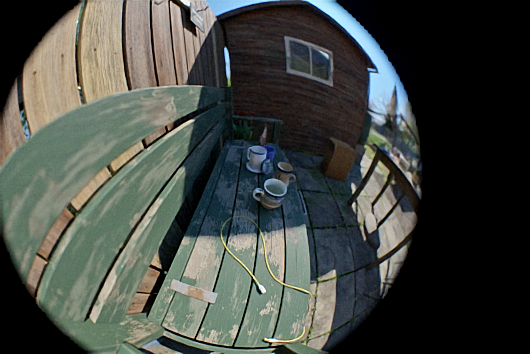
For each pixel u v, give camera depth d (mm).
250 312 159
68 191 70
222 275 259
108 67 128
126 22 82
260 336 89
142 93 150
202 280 251
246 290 214
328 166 1036
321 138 1375
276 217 384
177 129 287
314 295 291
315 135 1395
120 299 102
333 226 621
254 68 1157
